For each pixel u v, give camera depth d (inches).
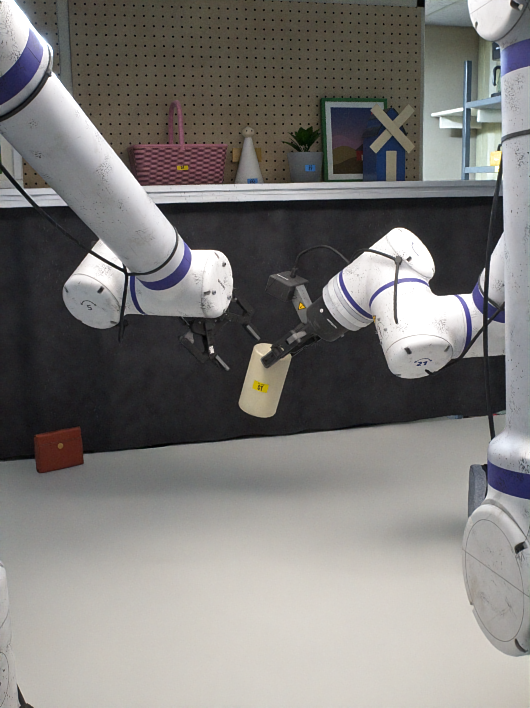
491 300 47.29
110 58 84.66
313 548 55.14
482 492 54.50
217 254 47.13
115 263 48.35
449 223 81.87
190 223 75.06
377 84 92.68
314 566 52.51
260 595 48.89
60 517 61.16
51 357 74.26
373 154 87.89
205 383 78.04
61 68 83.84
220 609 47.34
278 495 64.78
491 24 31.71
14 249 72.00
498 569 33.15
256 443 78.07
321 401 81.55
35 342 73.47
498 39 31.81
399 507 61.86
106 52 84.45
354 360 82.18
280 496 64.56
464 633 44.22
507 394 33.77
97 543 56.53
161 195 72.04
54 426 75.34
